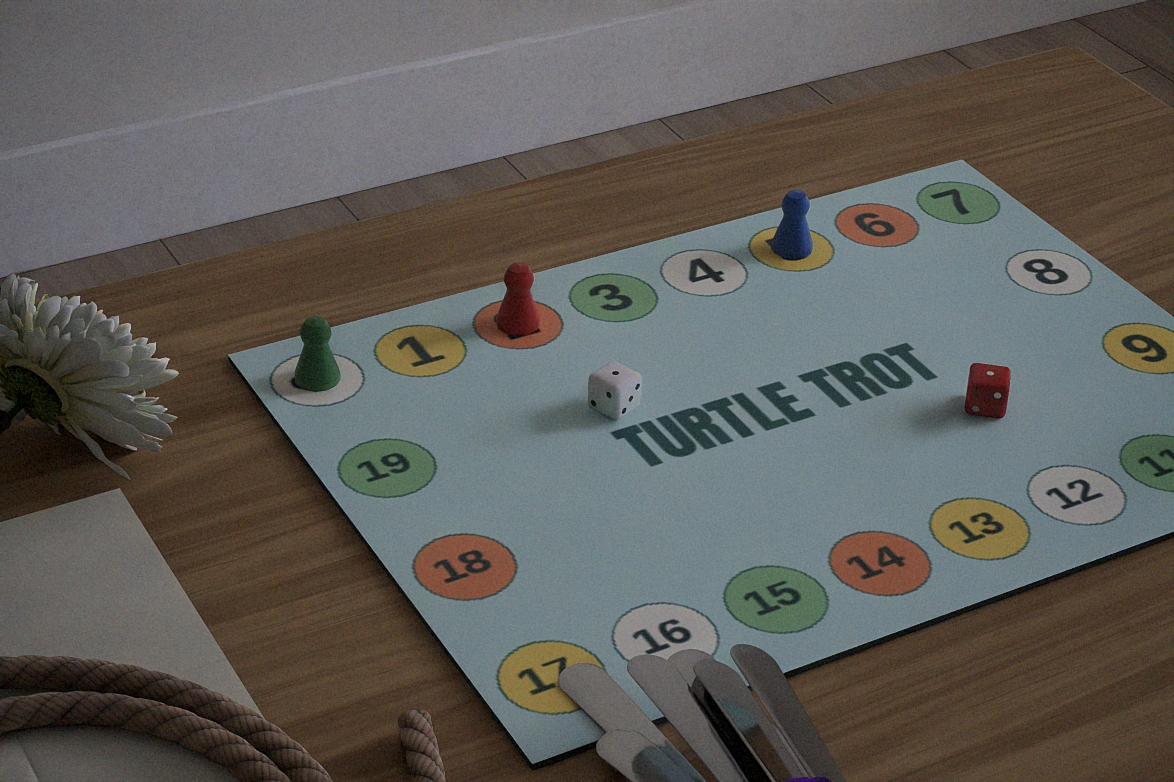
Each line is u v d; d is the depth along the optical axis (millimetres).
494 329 953
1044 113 1126
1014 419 912
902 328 963
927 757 761
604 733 761
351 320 962
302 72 2432
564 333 952
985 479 879
